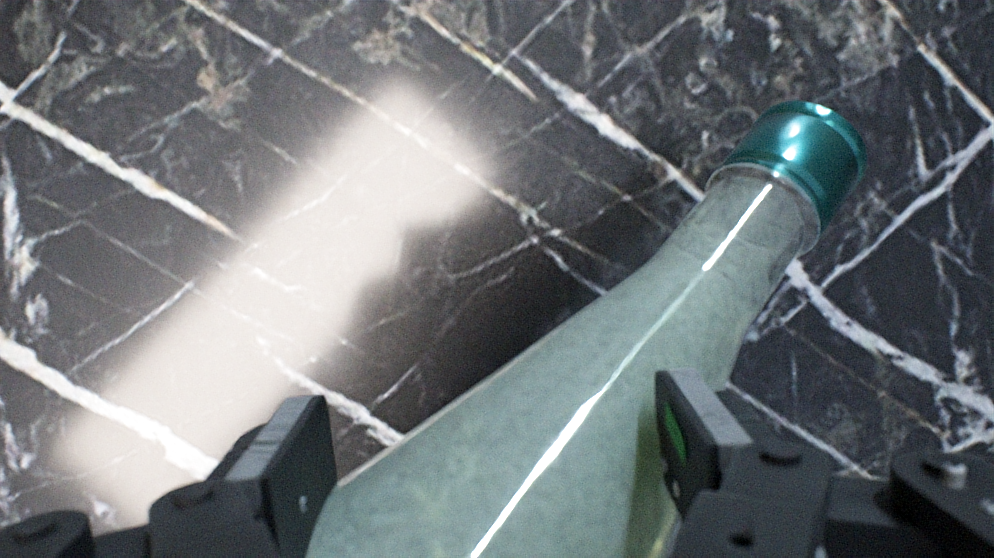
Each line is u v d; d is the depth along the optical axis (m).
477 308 0.284
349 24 0.272
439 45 0.272
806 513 0.077
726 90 0.272
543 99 0.274
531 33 0.271
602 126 0.274
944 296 0.280
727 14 0.268
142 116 0.278
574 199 0.278
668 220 0.278
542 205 0.279
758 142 0.191
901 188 0.275
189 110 0.277
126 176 0.281
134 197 0.281
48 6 0.273
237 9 0.272
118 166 0.280
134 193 0.281
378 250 0.282
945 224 0.276
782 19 0.268
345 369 0.288
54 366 0.291
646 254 0.280
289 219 0.281
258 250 0.283
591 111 0.274
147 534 0.103
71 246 0.284
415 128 0.276
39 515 0.097
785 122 0.192
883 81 0.270
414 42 0.272
